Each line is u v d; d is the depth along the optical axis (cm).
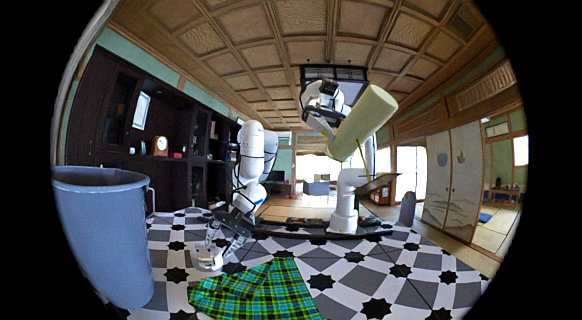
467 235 76.8
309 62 194.7
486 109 58.5
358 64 183.0
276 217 325.1
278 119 495.9
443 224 145.4
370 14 89.8
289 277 31.6
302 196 574.3
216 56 169.4
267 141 59.5
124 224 10.6
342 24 114.4
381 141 476.6
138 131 120.0
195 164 190.2
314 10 100.6
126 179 22.5
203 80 227.3
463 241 80.5
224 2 82.2
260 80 249.2
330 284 27.8
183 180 173.4
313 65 145.5
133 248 11.1
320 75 146.7
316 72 147.7
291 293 25.0
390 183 393.6
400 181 378.6
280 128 612.1
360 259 37.7
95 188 6.0
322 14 104.8
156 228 42.1
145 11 45.4
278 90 290.7
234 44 150.0
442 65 110.7
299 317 17.0
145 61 106.1
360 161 573.3
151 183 141.4
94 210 5.3
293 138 625.9
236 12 99.6
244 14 104.2
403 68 159.7
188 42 127.6
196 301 16.2
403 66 157.1
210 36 128.3
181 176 174.5
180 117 183.9
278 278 31.0
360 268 32.8
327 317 16.4
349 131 25.7
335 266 36.0
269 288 26.6
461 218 104.0
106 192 7.8
